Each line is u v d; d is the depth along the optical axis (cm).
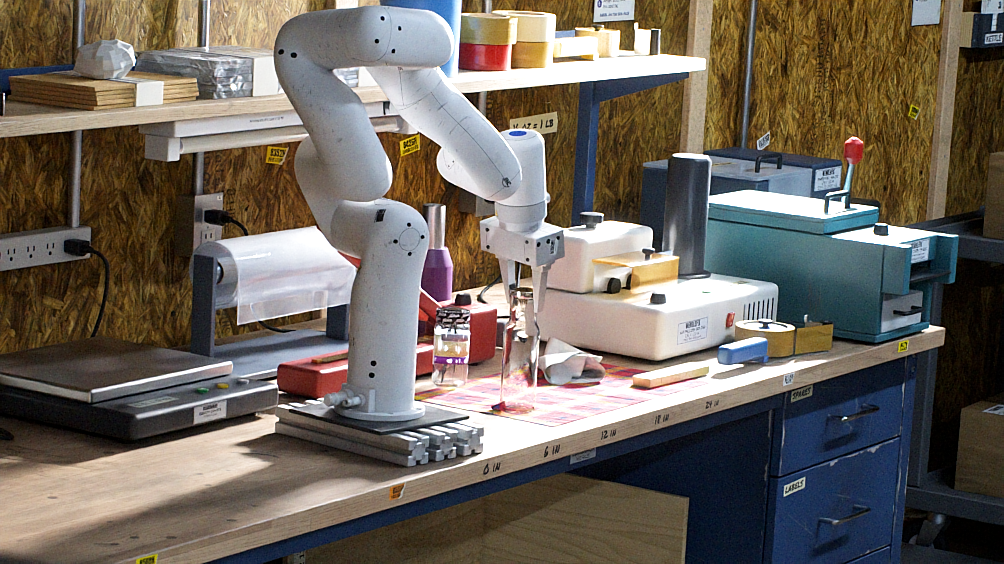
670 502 483.3
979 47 698.0
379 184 386.6
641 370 460.1
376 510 373.9
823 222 494.9
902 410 515.3
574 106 556.2
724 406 449.5
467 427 394.6
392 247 388.6
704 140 601.0
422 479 381.7
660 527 485.1
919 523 675.7
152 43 449.6
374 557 478.8
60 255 434.2
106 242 448.0
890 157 676.5
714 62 599.3
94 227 445.1
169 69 426.8
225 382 411.3
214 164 467.1
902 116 678.4
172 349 457.3
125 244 451.8
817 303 497.5
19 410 398.3
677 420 437.5
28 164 430.4
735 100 609.4
